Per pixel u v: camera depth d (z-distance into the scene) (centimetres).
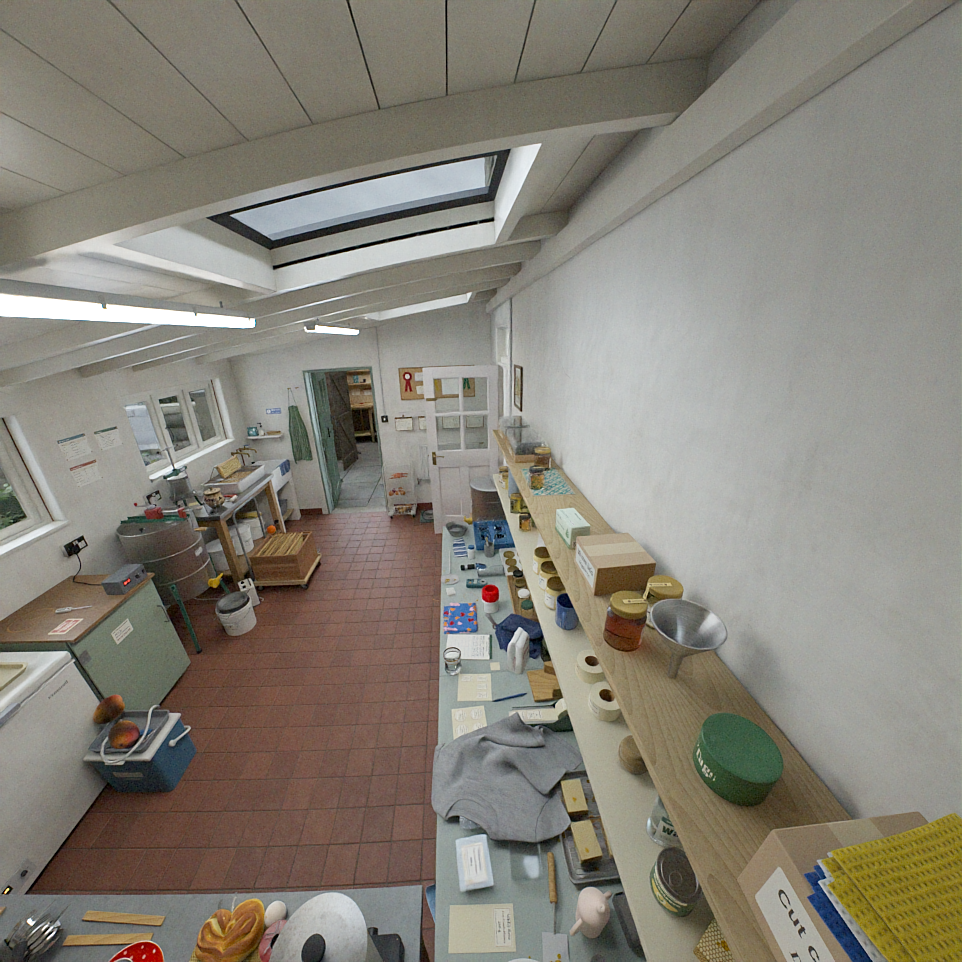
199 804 173.9
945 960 21.0
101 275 98.4
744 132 50.3
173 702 229.5
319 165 61.1
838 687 44.2
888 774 38.0
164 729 179.7
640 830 65.9
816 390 46.1
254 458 467.3
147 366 280.4
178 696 234.0
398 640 285.1
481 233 137.9
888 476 38.0
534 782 104.1
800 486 49.4
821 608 46.7
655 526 90.8
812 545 47.9
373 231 135.0
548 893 83.9
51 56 35.5
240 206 65.7
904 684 36.7
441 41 46.7
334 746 204.9
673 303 76.7
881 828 31.7
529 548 166.7
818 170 42.6
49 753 151.6
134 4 32.8
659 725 55.3
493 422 394.3
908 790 36.0
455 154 64.4
